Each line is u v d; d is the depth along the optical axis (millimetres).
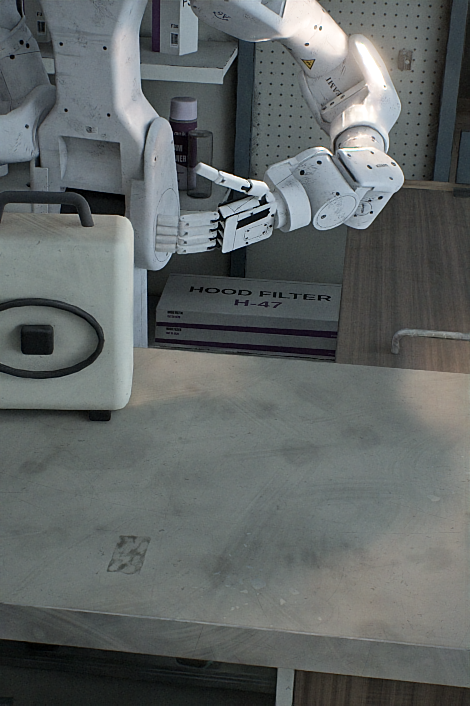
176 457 1502
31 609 1216
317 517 1388
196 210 2707
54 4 1860
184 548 1320
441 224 2402
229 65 2676
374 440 1562
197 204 2745
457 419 1624
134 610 1216
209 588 1255
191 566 1289
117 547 1317
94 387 1551
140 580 1263
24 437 1534
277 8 1830
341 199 1719
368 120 1870
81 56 1890
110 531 1345
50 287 1492
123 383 1555
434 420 1619
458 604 1245
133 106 1955
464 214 2467
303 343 2825
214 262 3082
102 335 1505
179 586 1256
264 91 2889
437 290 2070
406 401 1668
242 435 1561
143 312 2176
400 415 1629
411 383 1721
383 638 1190
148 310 3047
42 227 1514
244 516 1384
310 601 1241
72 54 1893
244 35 1864
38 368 1536
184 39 2672
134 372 1720
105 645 1224
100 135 1949
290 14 1837
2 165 2875
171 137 2013
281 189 1706
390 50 2817
